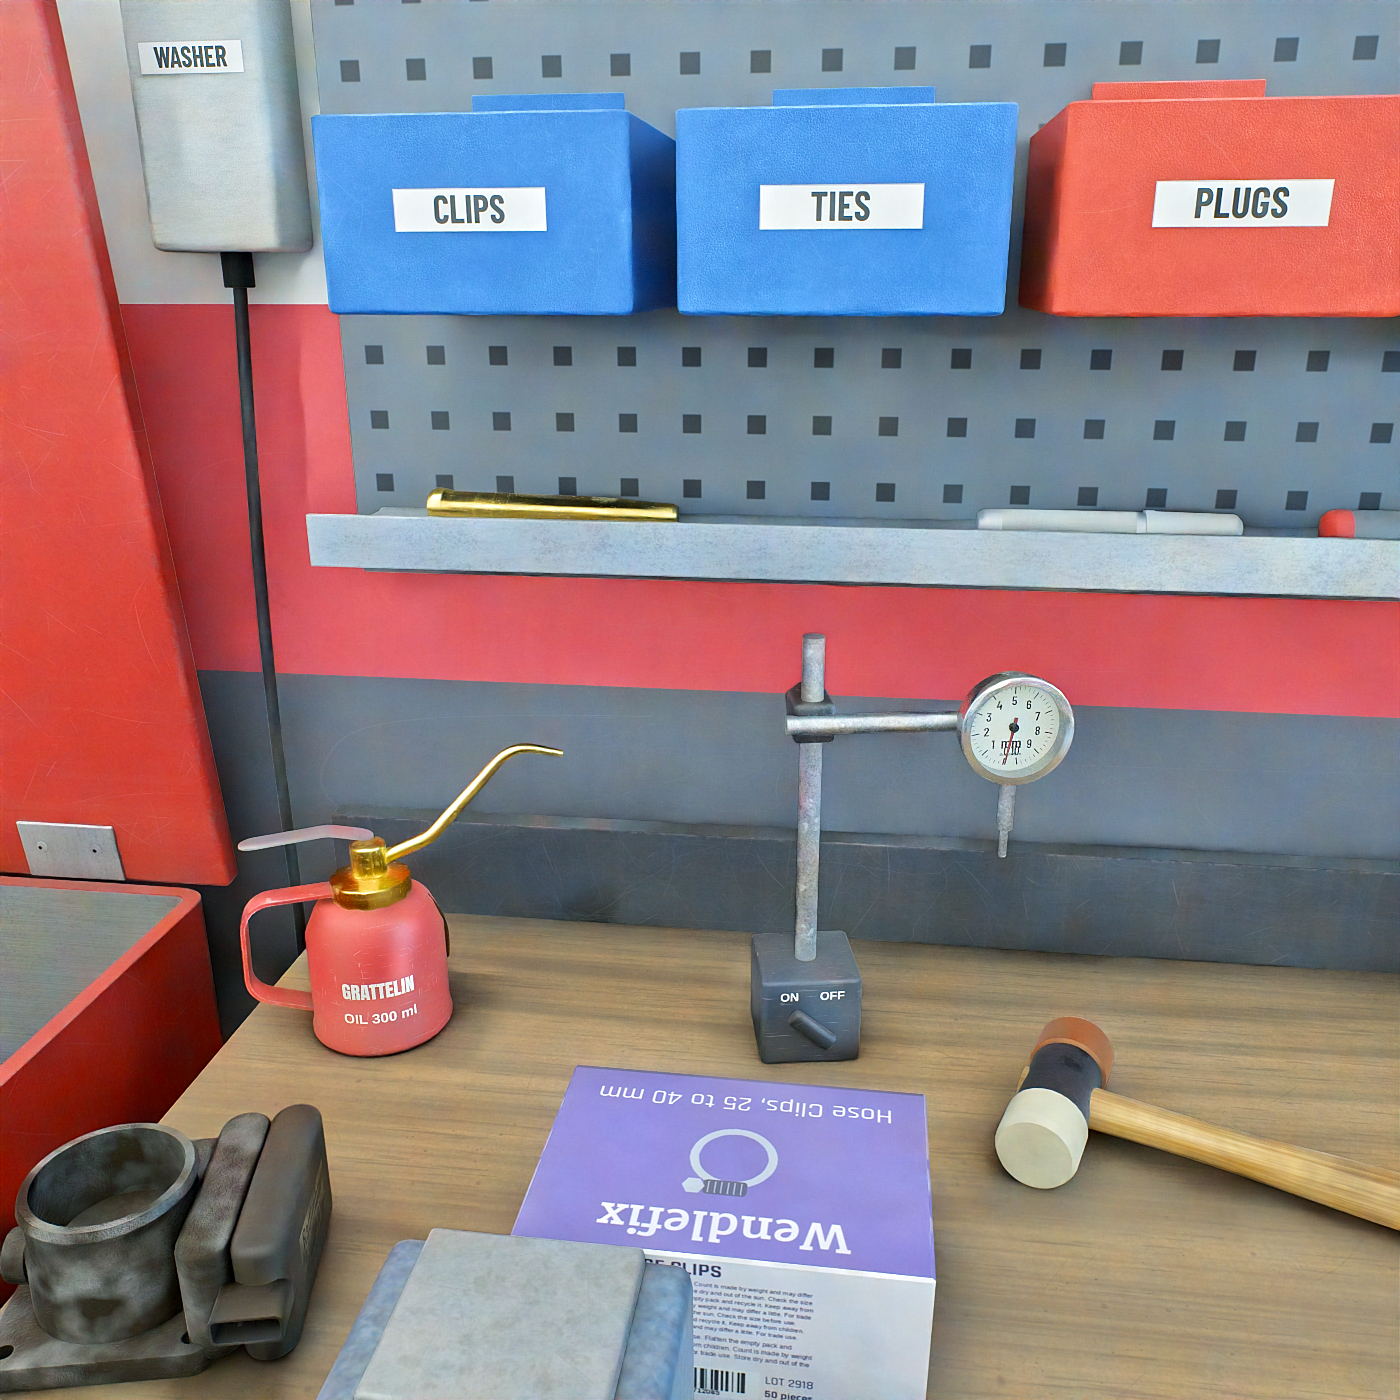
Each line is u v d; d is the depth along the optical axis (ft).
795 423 2.361
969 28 2.111
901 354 2.295
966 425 2.321
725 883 2.710
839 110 1.724
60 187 2.189
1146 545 1.990
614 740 2.743
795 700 2.151
